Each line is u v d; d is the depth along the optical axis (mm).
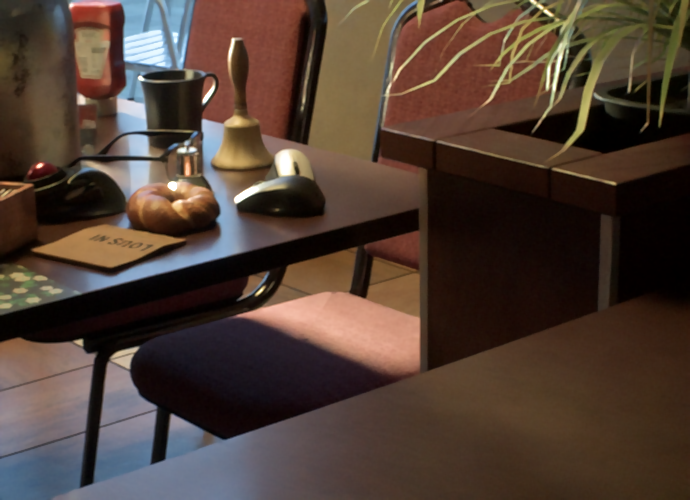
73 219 1762
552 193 1513
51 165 1764
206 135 2155
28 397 3232
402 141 1664
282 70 2560
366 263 2449
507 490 1079
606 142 1869
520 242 1602
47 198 1746
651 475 1093
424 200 1700
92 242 1654
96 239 1662
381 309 2297
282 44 2562
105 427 3080
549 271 1579
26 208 1660
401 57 2366
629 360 1311
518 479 1095
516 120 1711
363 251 2445
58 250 1631
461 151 1598
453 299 1697
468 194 1647
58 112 1941
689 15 1673
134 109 2335
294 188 1753
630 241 1528
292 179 1768
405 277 3962
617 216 1462
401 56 2366
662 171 1493
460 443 1158
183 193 1750
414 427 1188
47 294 1505
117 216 1770
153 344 2179
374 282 3929
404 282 3924
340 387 2012
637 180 1467
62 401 3211
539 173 1521
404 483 1094
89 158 1901
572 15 1545
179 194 1751
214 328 2224
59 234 1705
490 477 1100
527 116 1730
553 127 1745
